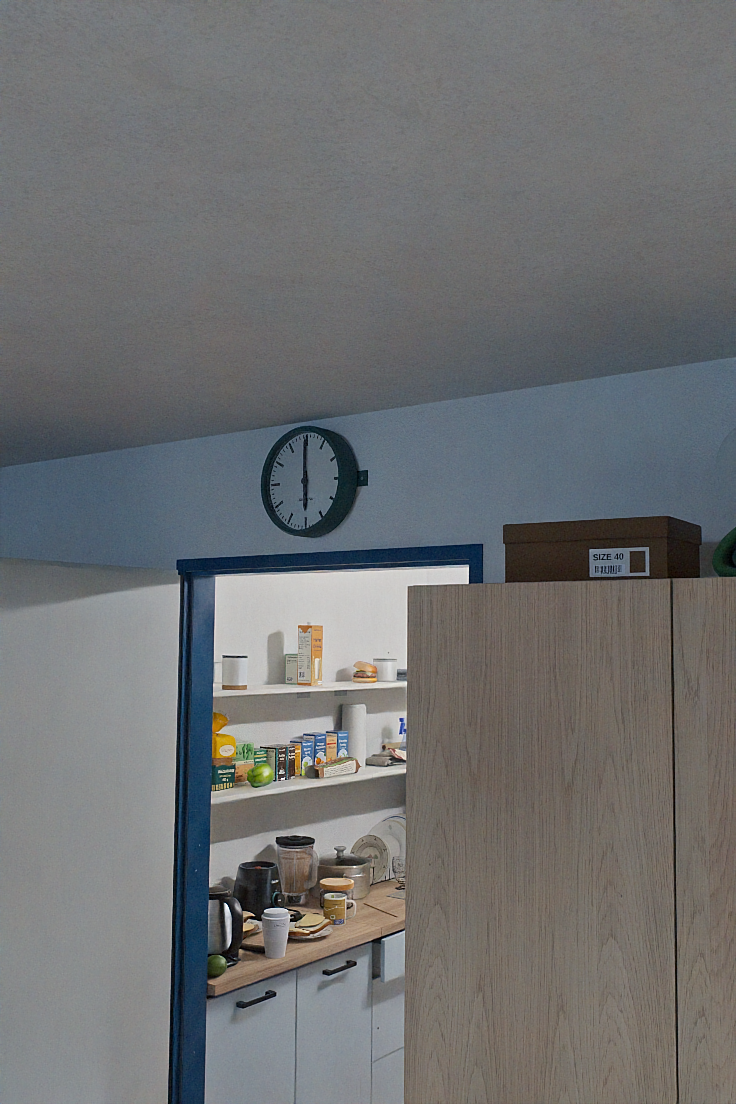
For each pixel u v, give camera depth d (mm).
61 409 2752
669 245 1567
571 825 1705
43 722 2685
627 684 1664
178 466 3170
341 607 4531
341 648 4520
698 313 1891
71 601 2767
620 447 2318
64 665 2742
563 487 2394
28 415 2831
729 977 1540
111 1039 2813
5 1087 2561
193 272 1704
